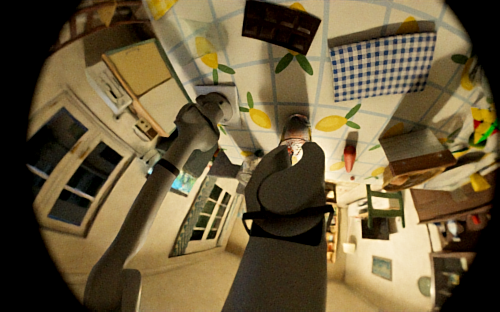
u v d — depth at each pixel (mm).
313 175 76
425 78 64
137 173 879
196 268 1465
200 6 94
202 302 724
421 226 630
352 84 143
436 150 89
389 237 1057
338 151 304
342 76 141
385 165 269
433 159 87
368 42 83
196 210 1772
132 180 817
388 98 134
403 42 54
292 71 174
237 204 3794
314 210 61
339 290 1374
